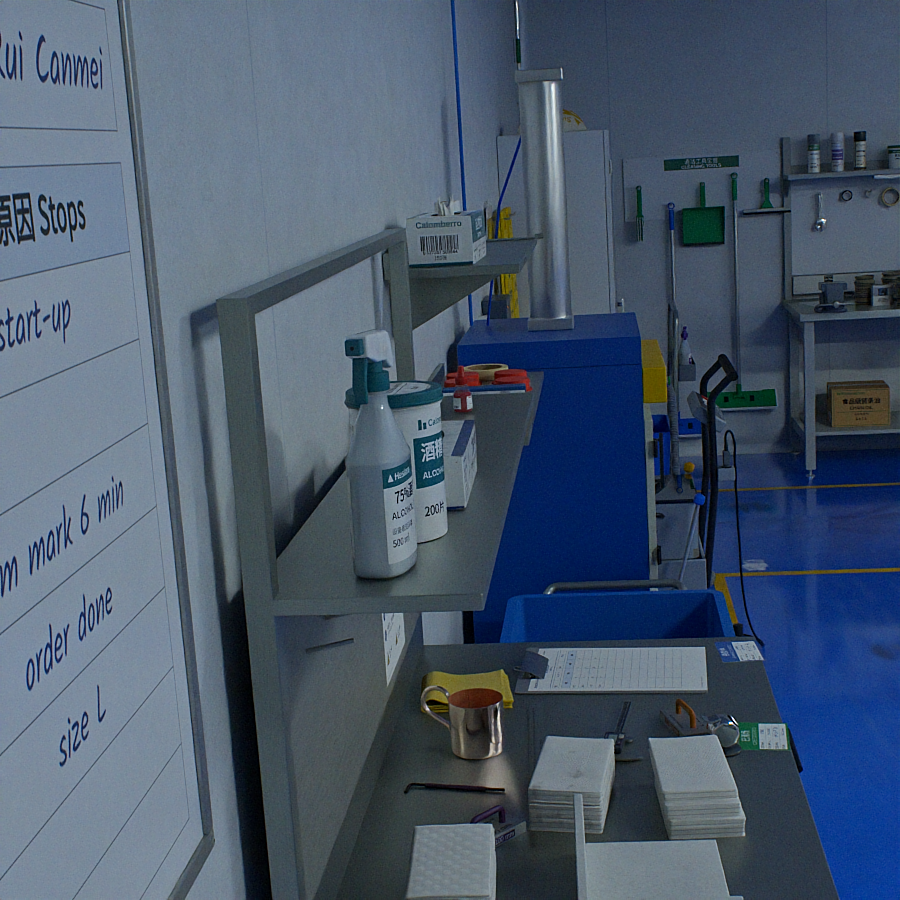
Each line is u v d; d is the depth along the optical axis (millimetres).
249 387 1410
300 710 1612
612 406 3660
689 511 4723
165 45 1368
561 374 3656
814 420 7434
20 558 959
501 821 1940
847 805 3836
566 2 7768
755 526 6624
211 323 1490
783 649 5024
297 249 1928
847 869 3505
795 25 7680
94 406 1110
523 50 7836
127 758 1152
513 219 5933
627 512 3713
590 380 3652
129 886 1144
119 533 1154
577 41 7804
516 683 2483
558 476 3711
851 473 7527
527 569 3769
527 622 3608
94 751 1080
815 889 1752
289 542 1809
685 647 2605
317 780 1687
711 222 7885
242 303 1394
